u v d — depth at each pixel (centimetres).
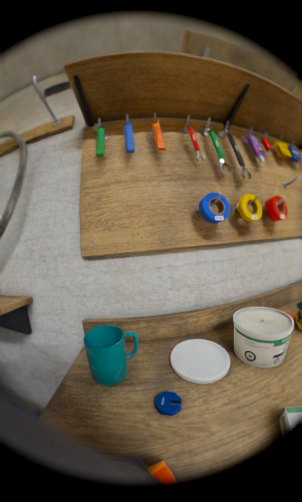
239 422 7.3
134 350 24.5
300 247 34.9
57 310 35.3
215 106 32.1
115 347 19.1
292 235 33.4
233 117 33.3
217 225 34.3
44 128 38.6
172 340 30.8
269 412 6.6
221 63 16.0
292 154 32.8
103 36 27.6
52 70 42.7
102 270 36.0
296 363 11.3
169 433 8.6
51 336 34.7
